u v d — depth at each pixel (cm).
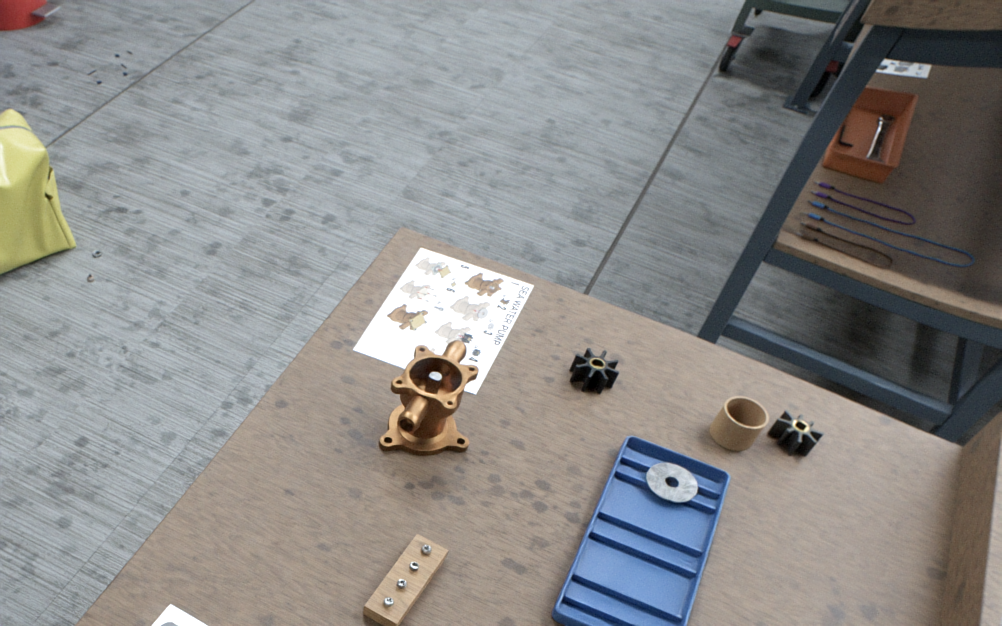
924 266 186.2
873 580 81.0
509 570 79.7
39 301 232.1
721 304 205.6
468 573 79.4
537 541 81.7
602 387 91.7
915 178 205.1
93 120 281.5
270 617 75.9
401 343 95.6
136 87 294.0
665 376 94.6
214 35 317.0
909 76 230.6
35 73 297.6
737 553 81.9
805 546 82.7
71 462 202.5
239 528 81.1
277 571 78.6
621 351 96.4
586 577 78.3
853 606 79.2
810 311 245.0
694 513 83.8
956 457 90.4
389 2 339.0
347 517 82.4
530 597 78.2
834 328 241.5
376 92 298.3
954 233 193.2
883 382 200.5
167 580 77.6
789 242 188.1
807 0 300.5
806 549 82.5
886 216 196.1
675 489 84.2
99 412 211.5
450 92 300.9
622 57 323.7
